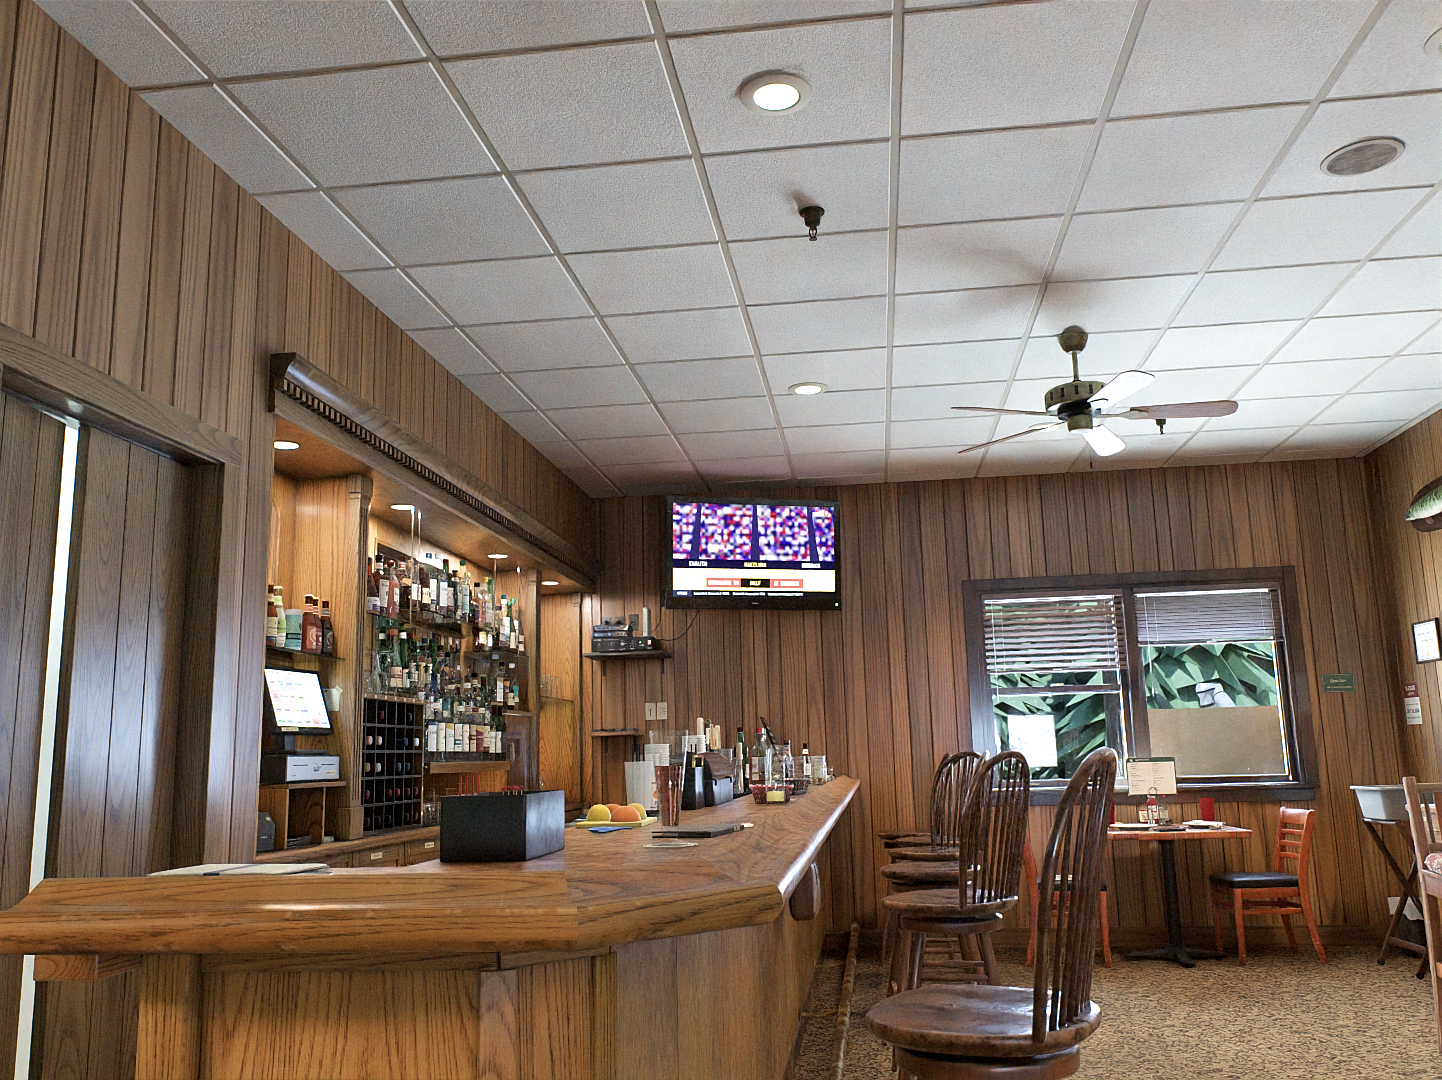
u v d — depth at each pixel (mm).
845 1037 4407
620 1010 1709
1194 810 7311
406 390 4927
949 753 7081
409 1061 1533
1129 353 5461
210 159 3504
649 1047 1900
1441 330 5265
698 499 7570
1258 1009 5435
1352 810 7197
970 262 4395
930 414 6359
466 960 1539
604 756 7836
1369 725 7272
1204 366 5680
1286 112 3409
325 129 3361
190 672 3352
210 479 3451
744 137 3467
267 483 3746
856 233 4126
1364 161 3694
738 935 3102
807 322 4961
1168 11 2926
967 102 3313
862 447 7007
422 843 5072
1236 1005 5531
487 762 5951
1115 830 6761
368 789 4689
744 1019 3143
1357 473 7546
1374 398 6286
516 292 4562
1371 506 7468
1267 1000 5620
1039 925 1937
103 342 2967
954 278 4540
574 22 2905
